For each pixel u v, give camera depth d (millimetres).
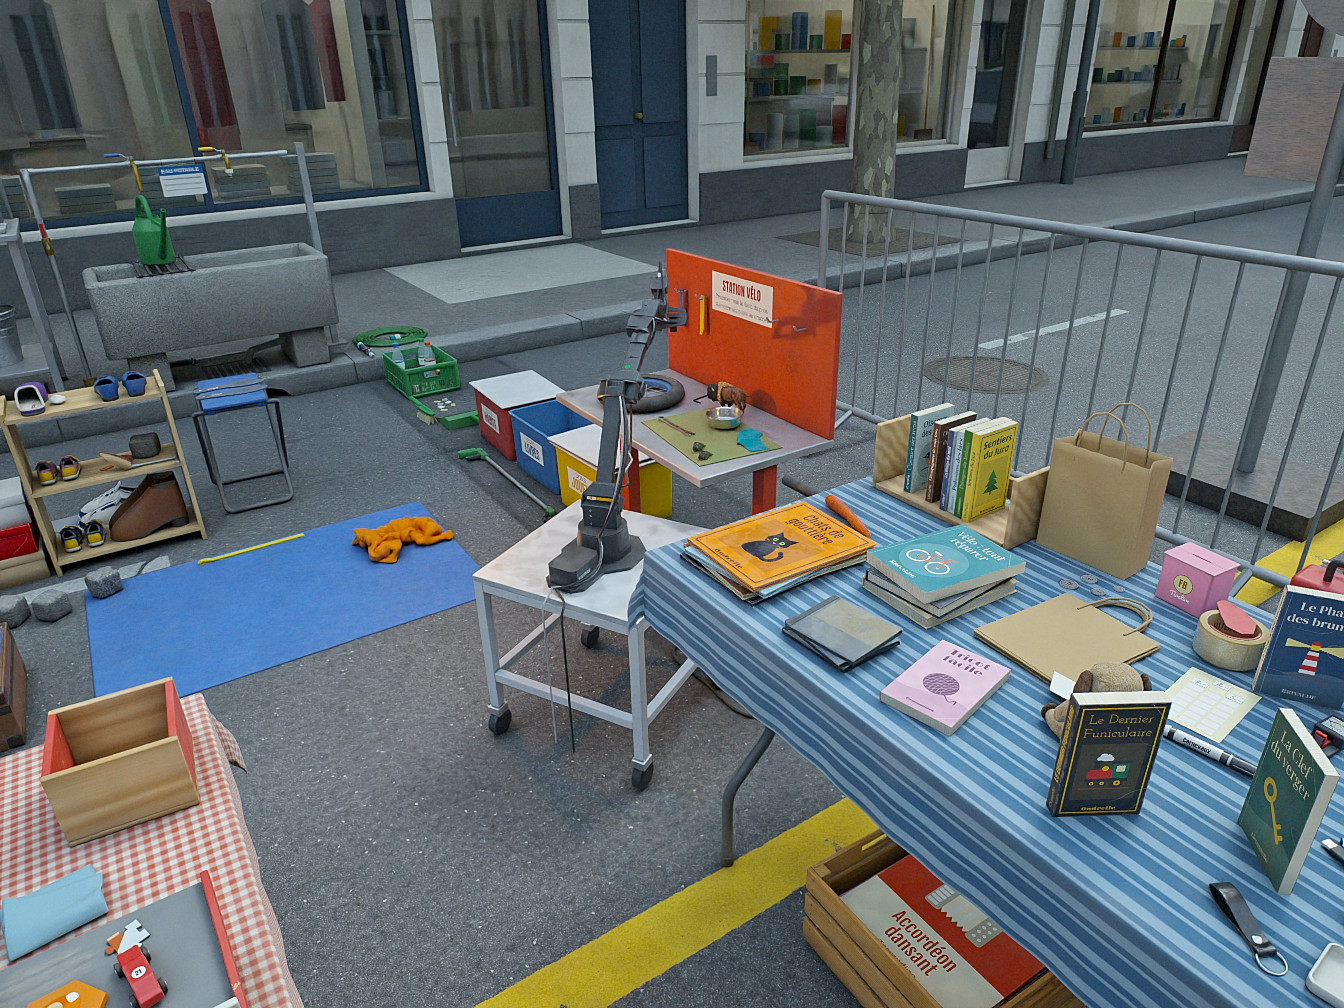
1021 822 1100
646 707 2087
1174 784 1151
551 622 2482
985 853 1131
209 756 1239
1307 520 3154
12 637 2601
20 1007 778
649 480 3350
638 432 2626
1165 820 1096
